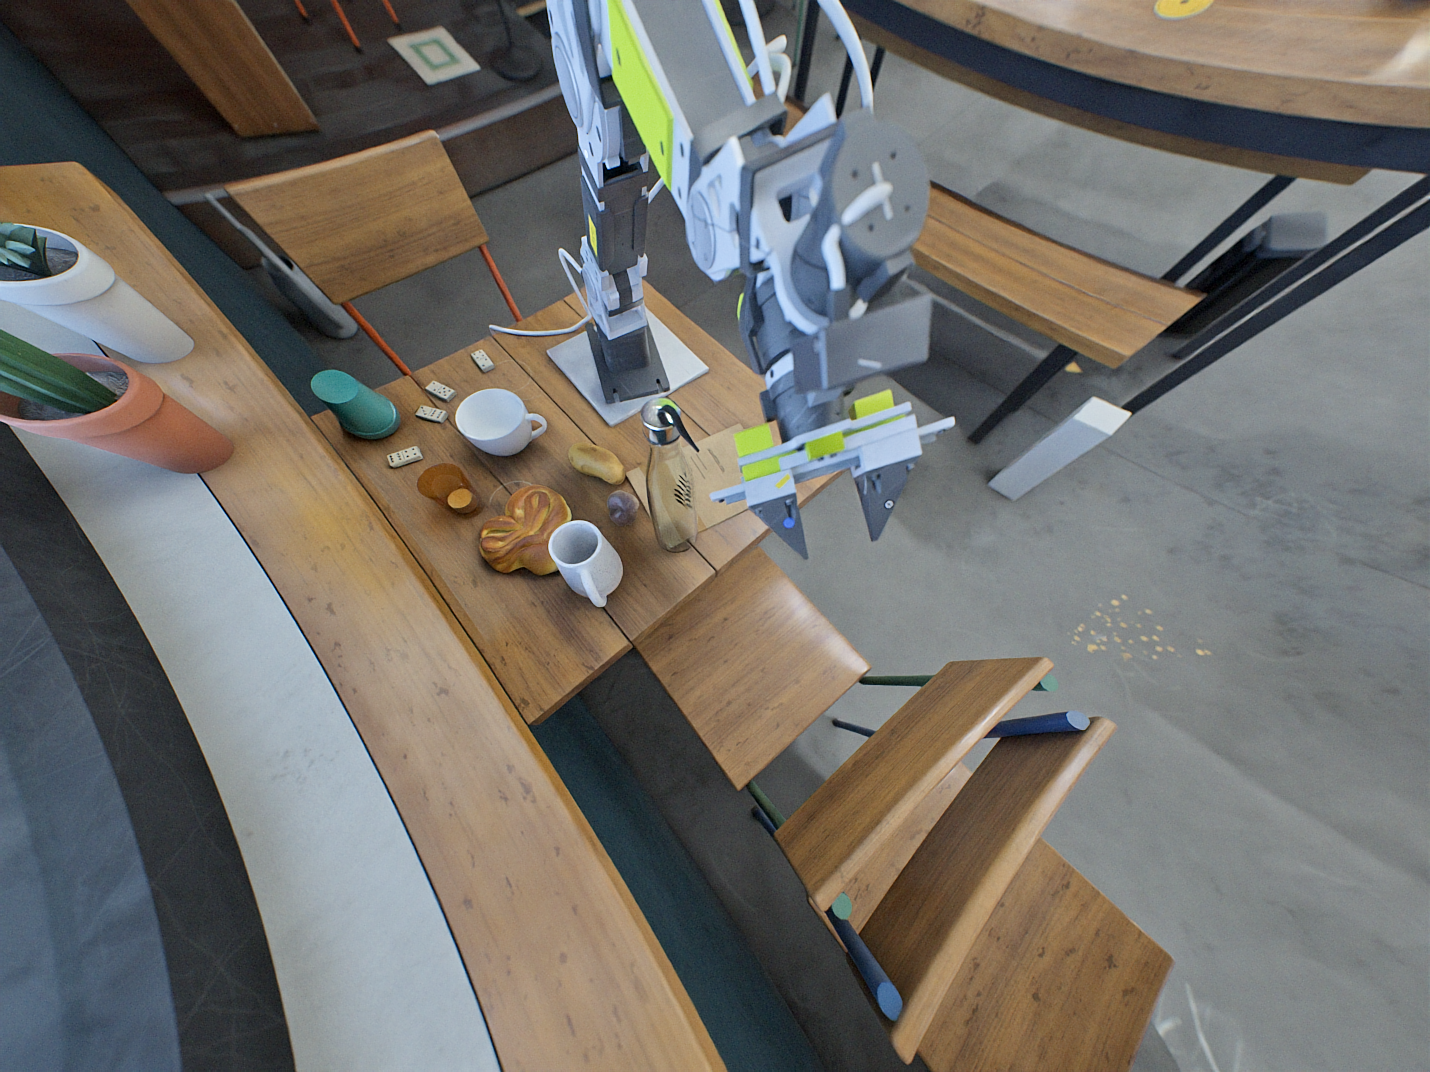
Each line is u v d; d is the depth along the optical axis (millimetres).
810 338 226
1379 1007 1036
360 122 2026
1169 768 1180
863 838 384
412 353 1808
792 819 499
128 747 339
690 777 1157
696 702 797
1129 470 1554
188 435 450
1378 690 1268
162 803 329
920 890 433
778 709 791
